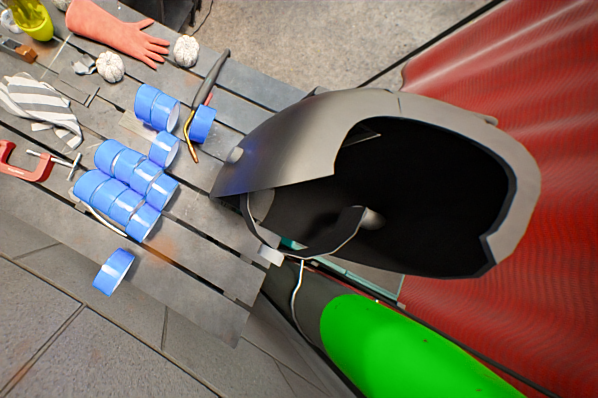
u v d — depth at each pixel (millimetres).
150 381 277
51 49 481
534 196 123
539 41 614
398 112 130
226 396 326
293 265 566
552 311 414
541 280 425
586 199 418
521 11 719
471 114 135
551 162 487
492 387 256
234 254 445
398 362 288
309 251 213
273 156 151
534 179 124
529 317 424
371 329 322
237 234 408
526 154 127
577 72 542
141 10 1315
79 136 430
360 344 321
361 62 1397
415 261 164
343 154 256
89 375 245
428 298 517
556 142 495
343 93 143
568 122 506
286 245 511
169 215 966
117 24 456
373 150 222
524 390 386
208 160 434
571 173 458
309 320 418
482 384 258
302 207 330
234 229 410
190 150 422
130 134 446
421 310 503
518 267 445
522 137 536
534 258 436
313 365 626
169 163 419
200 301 389
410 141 188
